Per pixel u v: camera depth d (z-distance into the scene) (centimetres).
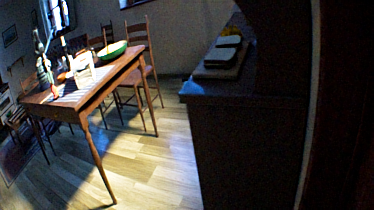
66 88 146.7
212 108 66.6
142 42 312.3
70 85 149.4
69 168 200.1
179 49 291.8
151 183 166.0
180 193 152.5
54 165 209.0
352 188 39.8
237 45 80.3
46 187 180.5
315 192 45.9
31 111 169.8
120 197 159.5
